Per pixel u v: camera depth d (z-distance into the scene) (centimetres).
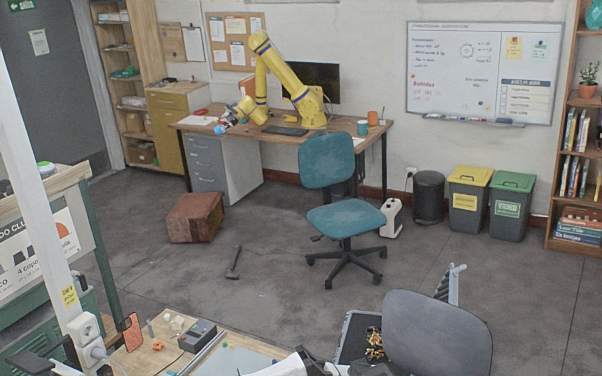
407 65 411.1
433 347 195.8
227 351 204.3
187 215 423.5
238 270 391.4
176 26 506.8
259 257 404.9
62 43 510.2
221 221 457.1
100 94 545.7
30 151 158.1
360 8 413.2
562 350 297.2
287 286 369.4
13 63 472.6
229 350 204.7
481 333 182.2
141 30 502.4
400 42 408.6
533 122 382.7
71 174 195.4
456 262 379.9
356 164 395.5
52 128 515.2
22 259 184.5
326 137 364.1
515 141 396.3
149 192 524.0
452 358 192.0
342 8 420.4
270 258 402.5
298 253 405.8
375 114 422.6
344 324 308.4
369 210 366.6
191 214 423.5
